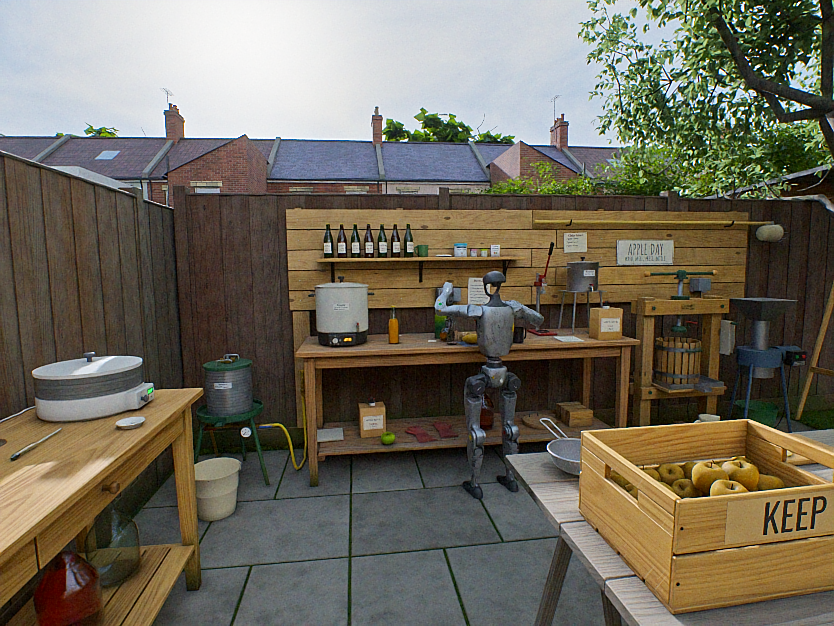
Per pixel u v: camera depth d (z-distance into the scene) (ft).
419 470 9.848
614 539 2.917
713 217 11.955
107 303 7.549
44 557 3.156
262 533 7.515
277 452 10.865
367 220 10.775
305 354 8.683
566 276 11.570
